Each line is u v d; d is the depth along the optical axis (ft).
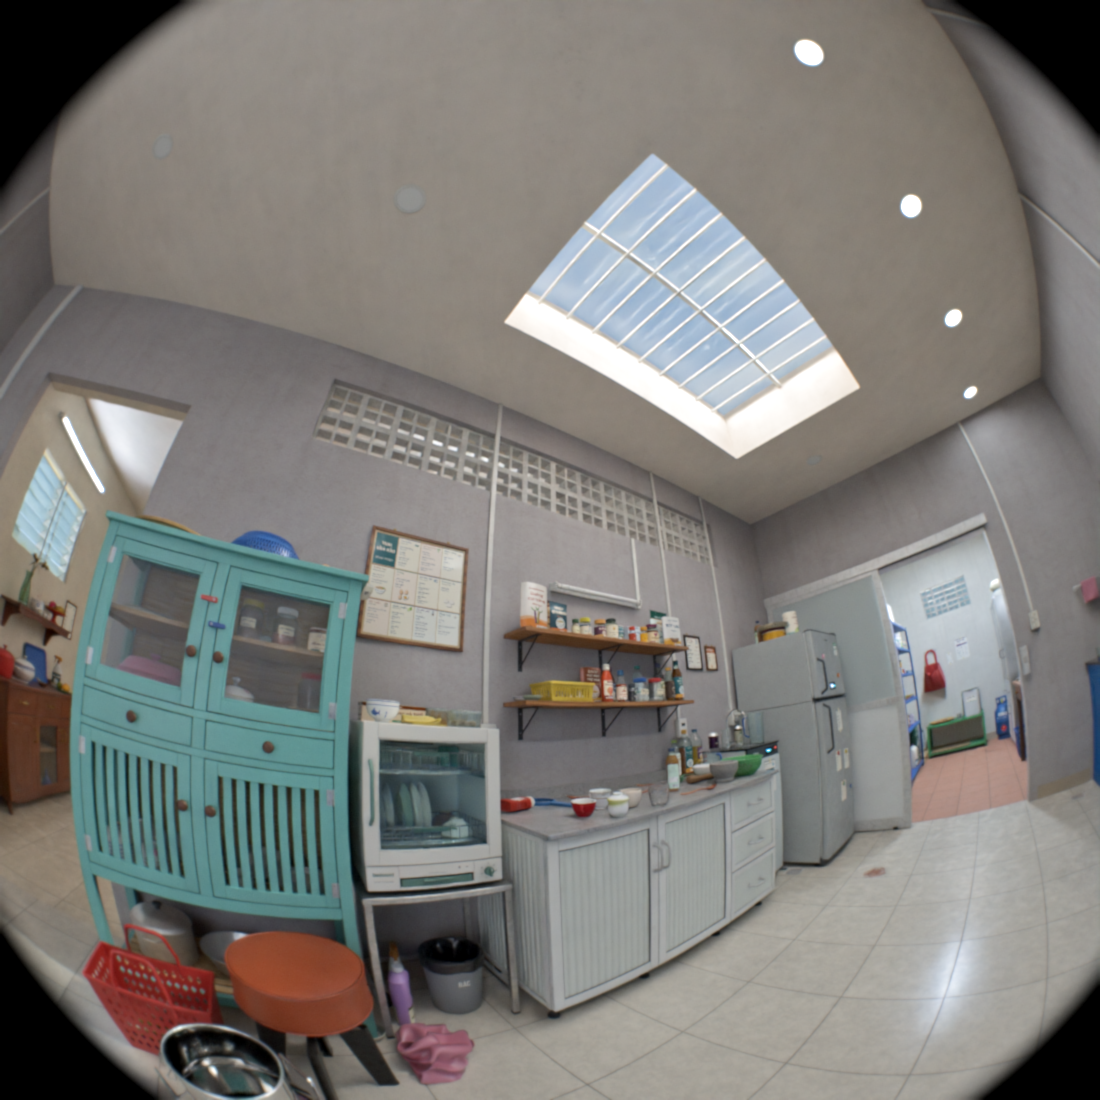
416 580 5.728
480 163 3.581
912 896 3.524
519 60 2.240
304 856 3.261
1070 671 4.101
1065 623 4.469
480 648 5.998
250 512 4.497
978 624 12.804
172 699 2.390
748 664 9.219
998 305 4.049
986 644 12.245
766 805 5.889
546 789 5.696
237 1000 1.037
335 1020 1.269
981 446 6.877
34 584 3.917
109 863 1.254
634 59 2.222
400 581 5.572
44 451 3.689
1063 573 4.685
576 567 7.698
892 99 1.671
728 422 10.157
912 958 2.085
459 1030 2.152
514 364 7.022
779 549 11.974
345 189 3.526
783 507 12.015
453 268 5.089
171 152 1.665
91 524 6.693
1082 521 4.258
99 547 7.390
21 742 2.104
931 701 13.994
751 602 11.356
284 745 2.938
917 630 15.504
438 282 5.285
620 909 3.695
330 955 1.882
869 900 4.050
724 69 2.168
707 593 10.054
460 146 3.308
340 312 5.462
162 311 3.903
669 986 3.299
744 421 9.718
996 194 2.071
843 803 7.056
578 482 8.741
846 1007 1.826
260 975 1.264
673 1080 1.505
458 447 7.320
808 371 8.259
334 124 2.559
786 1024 1.947
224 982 1.473
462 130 3.094
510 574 6.773
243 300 4.668
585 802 4.559
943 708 13.365
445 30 1.681
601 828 3.876
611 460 9.503
